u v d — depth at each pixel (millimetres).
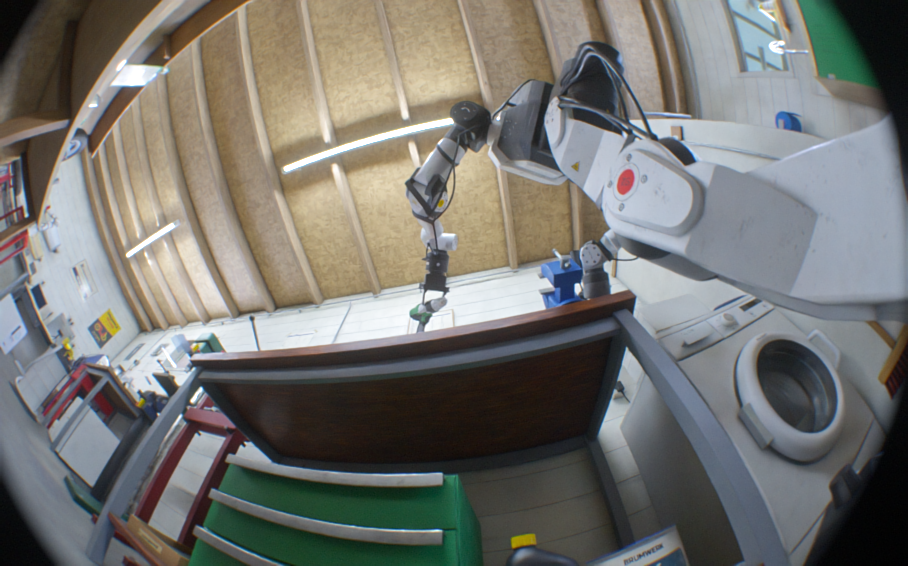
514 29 1539
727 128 562
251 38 1481
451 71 1724
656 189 190
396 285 2506
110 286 2423
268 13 1386
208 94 1666
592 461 746
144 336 2779
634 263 1556
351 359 670
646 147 213
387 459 912
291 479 391
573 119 430
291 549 255
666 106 1674
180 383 1648
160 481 580
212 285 2555
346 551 263
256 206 2177
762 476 155
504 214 2151
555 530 593
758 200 99
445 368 609
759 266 102
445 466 884
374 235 2303
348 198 2072
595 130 367
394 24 1542
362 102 1829
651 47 1433
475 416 768
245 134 1883
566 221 2218
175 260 2313
